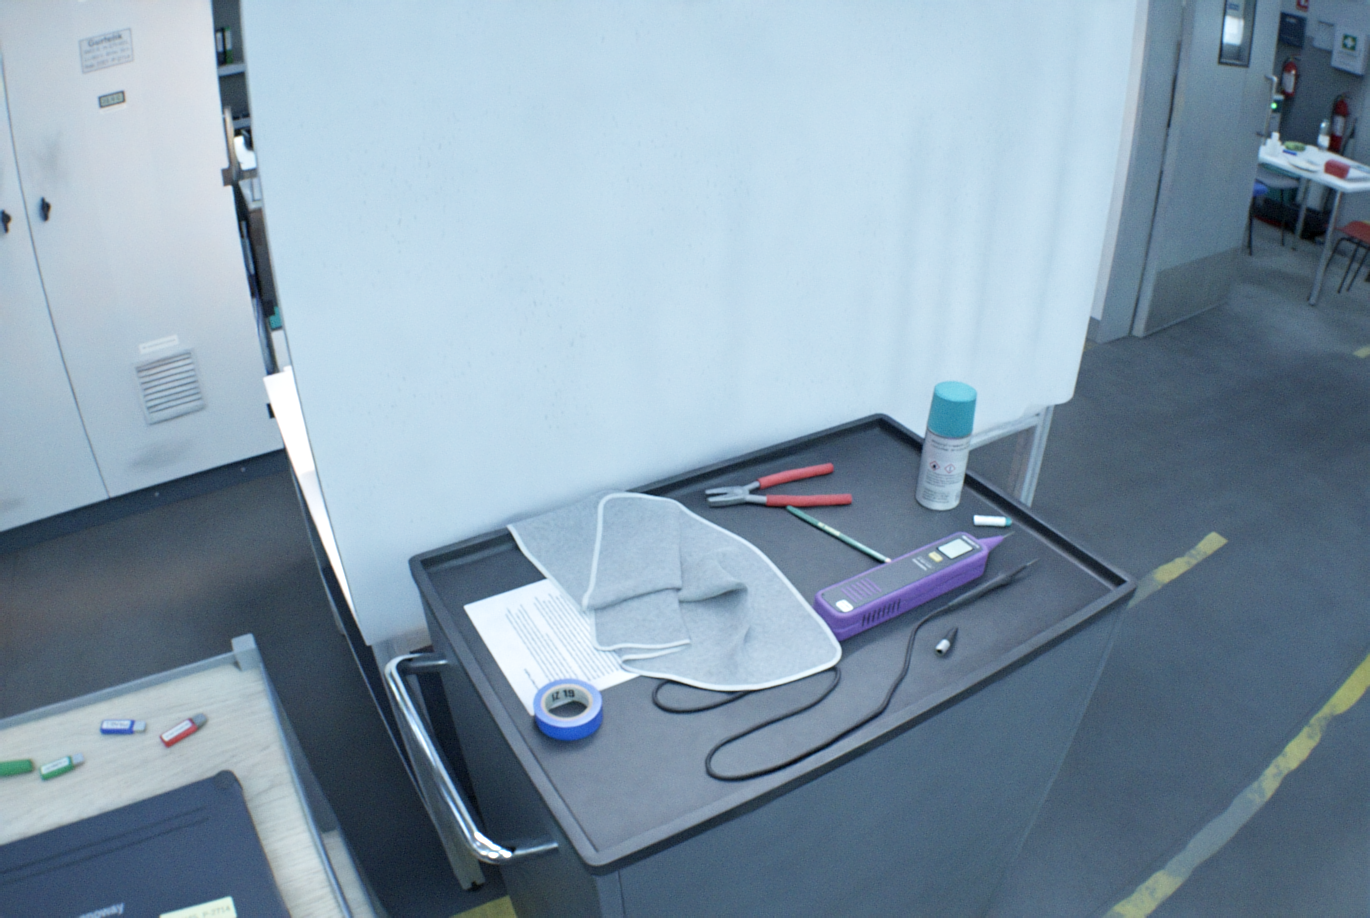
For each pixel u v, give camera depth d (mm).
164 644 2002
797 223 1153
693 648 842
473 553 951
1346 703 1859
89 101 1846
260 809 724
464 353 980
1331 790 1633
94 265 2059
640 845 631
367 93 788
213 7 5927
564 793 691
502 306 988
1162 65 3065
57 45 1719
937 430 991
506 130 893
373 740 1812
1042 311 1549
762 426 1298
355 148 813
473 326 971
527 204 946
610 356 1081
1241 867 1496
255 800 732
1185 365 3523
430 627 944
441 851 1580
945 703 768
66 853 613
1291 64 7324
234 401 2485
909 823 881
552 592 908
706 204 1051
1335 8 6746
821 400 1327
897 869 938
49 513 2266
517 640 846
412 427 993
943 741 817
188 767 753
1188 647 2082
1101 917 1441
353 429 960
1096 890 1497
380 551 1051
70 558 2262
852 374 1338
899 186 1216
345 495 992
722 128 1016
